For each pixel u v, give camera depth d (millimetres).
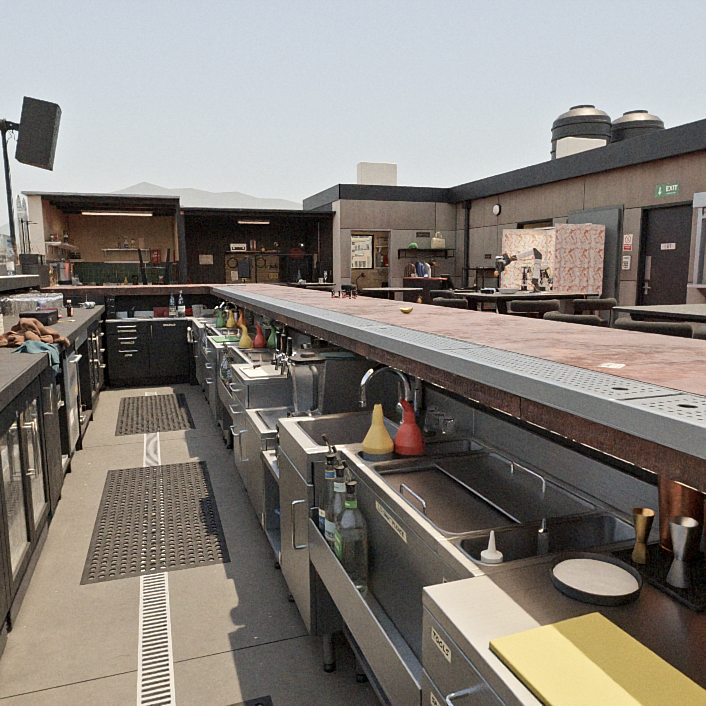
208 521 3093
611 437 907
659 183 7456
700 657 845
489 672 832
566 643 860
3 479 2107
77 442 4322
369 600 1573
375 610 1527
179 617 2251
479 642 882
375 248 14766
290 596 2355
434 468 1737
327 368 2622
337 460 1825
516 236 9014
